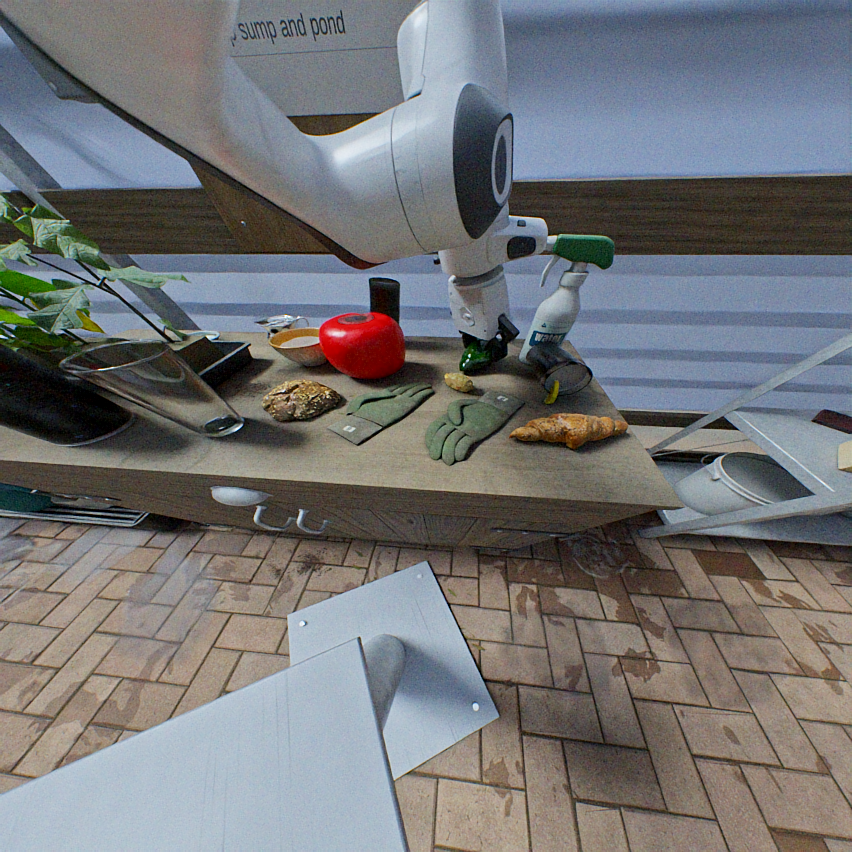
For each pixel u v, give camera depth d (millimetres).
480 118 149
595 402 396
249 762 205
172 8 61
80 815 188
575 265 340
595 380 445
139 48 69
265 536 1018
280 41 294
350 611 816
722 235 428
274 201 165
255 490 364
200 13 63
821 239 422
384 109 332
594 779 581
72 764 205
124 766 204
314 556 957
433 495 309
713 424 901
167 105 90
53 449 330
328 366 493
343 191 187
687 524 813
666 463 1075
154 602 853
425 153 158
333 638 766
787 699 672
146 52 70
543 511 335
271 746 211
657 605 831
